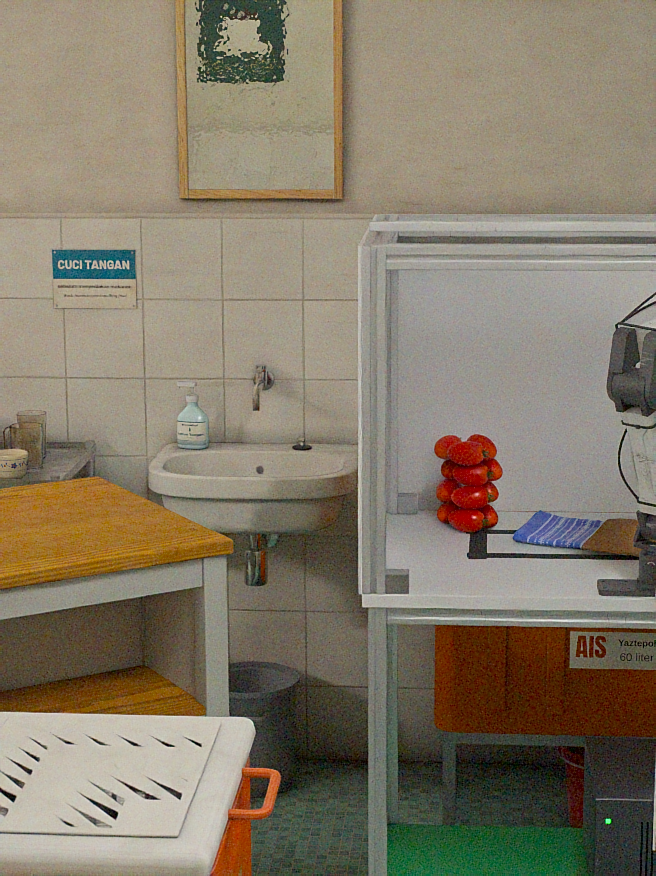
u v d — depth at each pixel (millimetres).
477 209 4488
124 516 3661
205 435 4560
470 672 4127
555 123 4432
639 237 3605
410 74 4436
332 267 4540
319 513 4307
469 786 4623
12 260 4601
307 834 4346
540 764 4761
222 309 4585
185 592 3570
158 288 4586
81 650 3697
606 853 3442
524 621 3169
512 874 3606
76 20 4474
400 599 3167
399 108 4454
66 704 3548
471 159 4465
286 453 4534
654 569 3140
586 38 4385
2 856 1590
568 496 3721
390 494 3706
